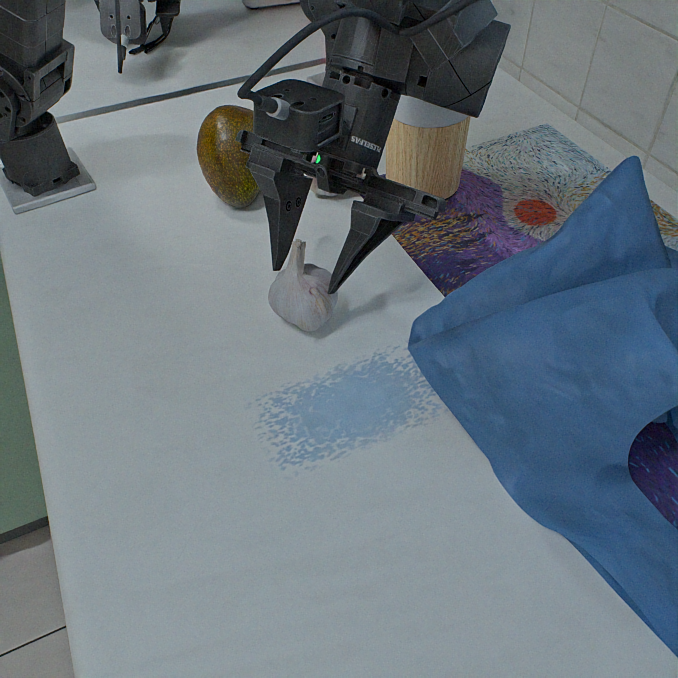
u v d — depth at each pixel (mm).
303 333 538
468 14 431
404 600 389
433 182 629
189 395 497
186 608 389
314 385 501
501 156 707
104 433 475
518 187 668
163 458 459
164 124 769
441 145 599
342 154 469
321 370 511
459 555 407
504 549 409
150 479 448
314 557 408
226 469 452
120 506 435
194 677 364
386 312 552
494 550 409
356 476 446
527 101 787
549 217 633
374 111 463
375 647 372
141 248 616
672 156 649
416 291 569
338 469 450
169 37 930
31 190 656
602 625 378
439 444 462
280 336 536
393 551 410
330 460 455
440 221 633
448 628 378
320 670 365
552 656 367
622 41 660
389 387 497
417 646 372
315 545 413
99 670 368
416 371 507
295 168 510
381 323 544
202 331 542
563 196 656
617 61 674
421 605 387
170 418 483
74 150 734
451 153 611
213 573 403
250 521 426
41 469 462
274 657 370
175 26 955
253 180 630
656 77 637
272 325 545
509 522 421
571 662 365
